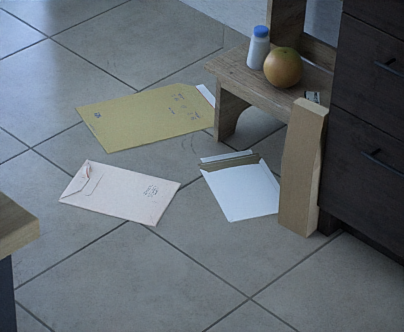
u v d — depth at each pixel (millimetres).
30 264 2850
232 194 3078
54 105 3372
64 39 3649
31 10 3777
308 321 2733
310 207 2898
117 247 2909
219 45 3655
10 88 3430
